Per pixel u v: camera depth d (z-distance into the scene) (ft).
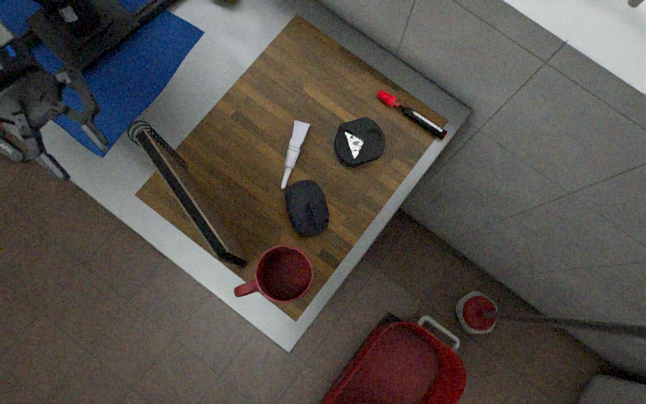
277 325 2.333
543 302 4.786
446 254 5.247
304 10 2.706
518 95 2.261
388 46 2.644
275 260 2.381
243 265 2.382
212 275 2.372
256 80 2.597
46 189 5.229
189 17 2.668
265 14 2.691
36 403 4.766
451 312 5.115
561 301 4.396
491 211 3.674
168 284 5.063
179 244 2.398
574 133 2.228
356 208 2.467
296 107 2.573
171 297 5.036
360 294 5.119
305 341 4.993
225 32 2.657
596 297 3.758
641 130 1.935
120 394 4.814
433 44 2.359
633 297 3.316
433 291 5.156
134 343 4.923
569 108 2.105
